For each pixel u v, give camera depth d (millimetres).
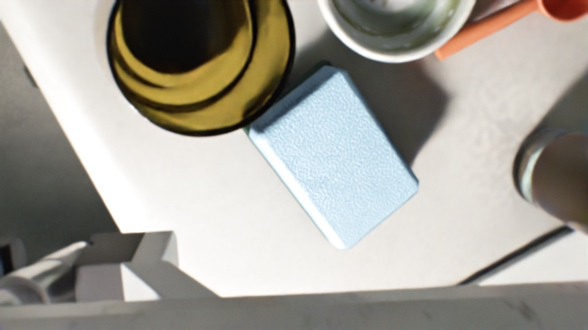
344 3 380
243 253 408
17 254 130
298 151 371
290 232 415
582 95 460
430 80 421
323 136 373
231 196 397
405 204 436
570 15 416
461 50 422
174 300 83
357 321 75
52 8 342
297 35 386
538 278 476
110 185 376
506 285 83
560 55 447
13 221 1230
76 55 351
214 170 390
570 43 447
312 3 385
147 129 372
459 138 437
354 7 383
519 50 436
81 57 352
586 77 458
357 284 439
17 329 76
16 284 113
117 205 382
